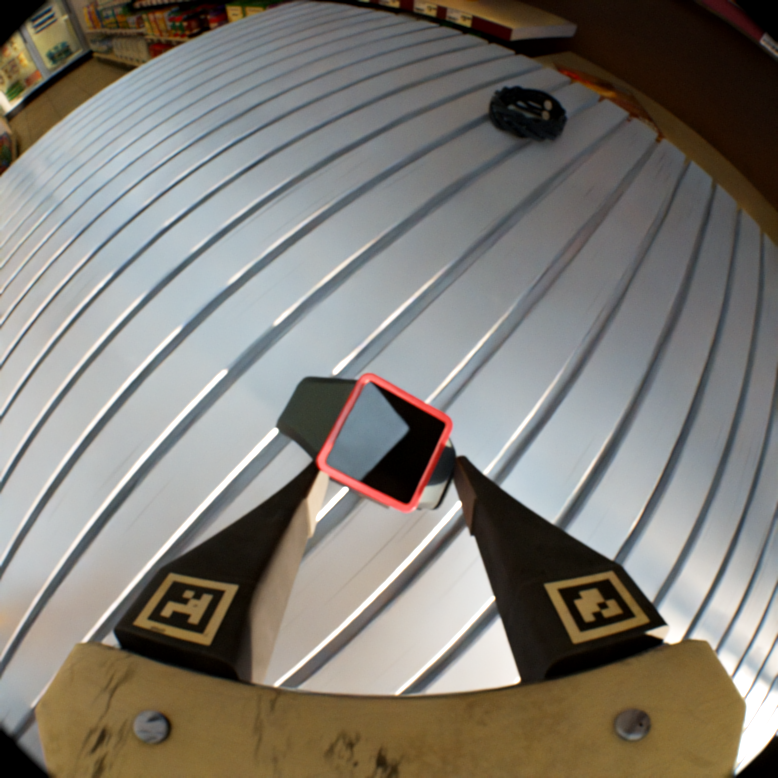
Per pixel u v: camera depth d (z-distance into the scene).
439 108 0.279
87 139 0.282
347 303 0.207
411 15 0.621
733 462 0.183
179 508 0.167
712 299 0.226
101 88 1.675
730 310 0.224
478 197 0.239
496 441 0.185
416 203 0.234
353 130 0.262
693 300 0.223
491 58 0.339
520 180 0.248
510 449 0.196
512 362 0.199
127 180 0.247
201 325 0.200
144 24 1.162
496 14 0.454
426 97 0.286
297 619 0.153
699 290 0.227
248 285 0.209
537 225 0.233
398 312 0.207
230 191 0.236
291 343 0.198
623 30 0.437
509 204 0.238
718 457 0.184
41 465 0.167
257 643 0.060
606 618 0.053
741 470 0.181
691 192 0.273
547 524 0.091
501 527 0.092
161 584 0.062
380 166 0.246
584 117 0.298
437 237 0.224
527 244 0.226
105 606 0.145
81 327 0.198
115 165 0.256
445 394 0.204
